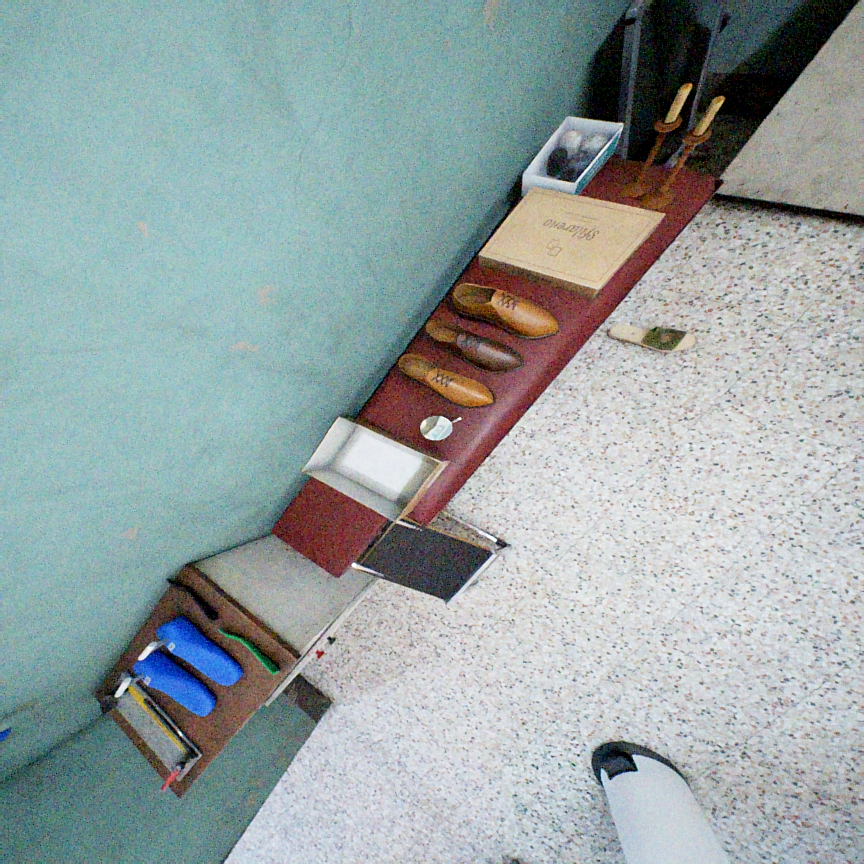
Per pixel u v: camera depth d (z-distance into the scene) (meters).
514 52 0.505
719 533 0.939
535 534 1.101
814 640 0.865
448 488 0.769
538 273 0.669
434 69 0.423
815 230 0.892
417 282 0.730
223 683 0.686
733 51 0.838
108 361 0.358
